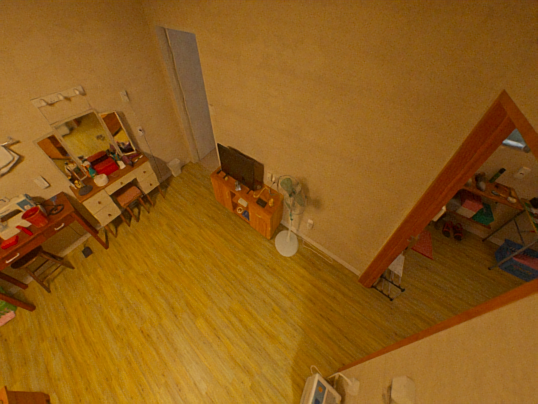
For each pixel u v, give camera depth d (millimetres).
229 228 2992
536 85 781
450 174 1281
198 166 3988
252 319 2188
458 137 1222
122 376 1867
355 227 2142
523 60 919
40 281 2268
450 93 1145
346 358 1966
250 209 2664
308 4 1365
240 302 2303
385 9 1138
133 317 2194
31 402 1588
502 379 512
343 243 2399
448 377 672
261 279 2483
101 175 2493
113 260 2639
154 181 3081
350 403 1349
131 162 2664
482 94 1068
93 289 2390
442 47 1073
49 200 2315
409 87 1248
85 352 1985
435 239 2886
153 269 2560
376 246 2091
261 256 2690
